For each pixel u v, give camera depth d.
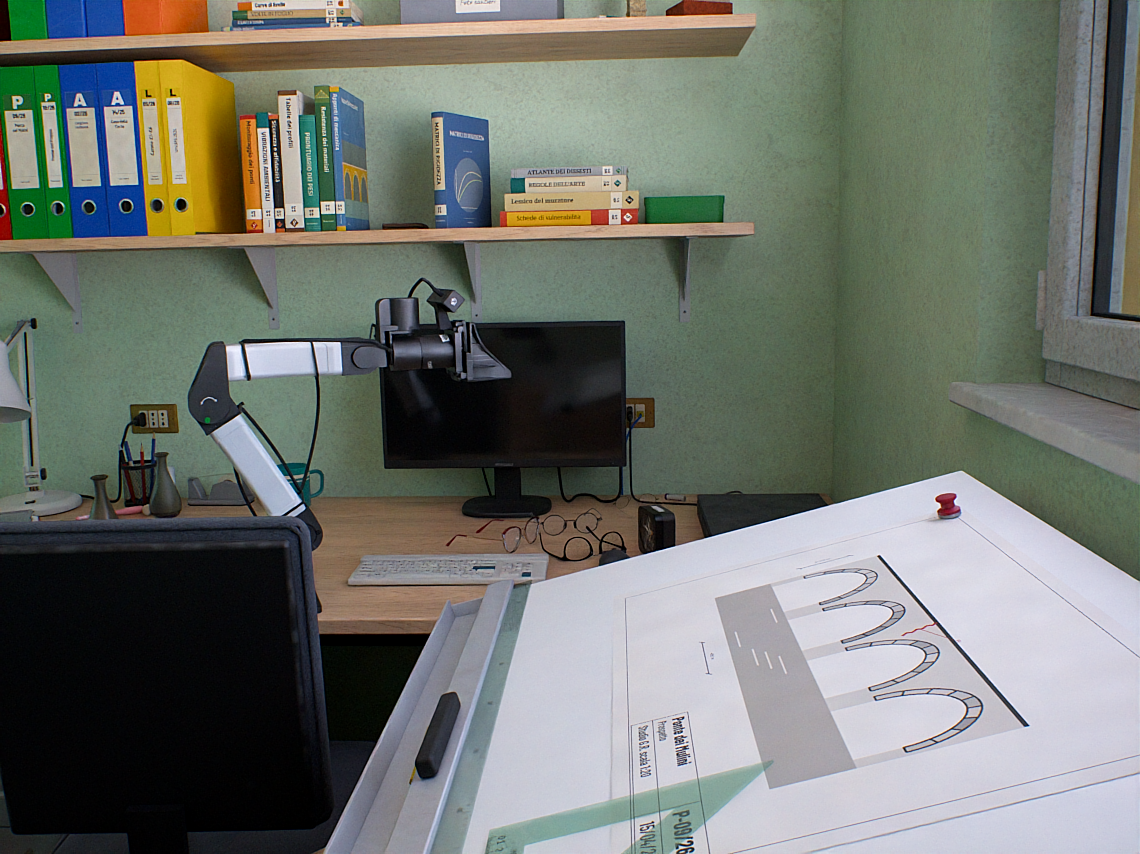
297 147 2.103
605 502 2.357
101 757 1.287
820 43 2.277
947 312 1.573
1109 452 0.991
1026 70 1.375
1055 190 1.345
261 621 1.244
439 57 2.239
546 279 2.397
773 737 0.794
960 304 1.512
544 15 2.067
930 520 1.176
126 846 1.464
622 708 0.923
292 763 1.295
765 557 1.217
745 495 2.189
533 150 2.348
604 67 2.309
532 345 2.225
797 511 2.044
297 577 1.260
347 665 2.589
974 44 1.434
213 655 1.254
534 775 0.847
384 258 2.408
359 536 2.113
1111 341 1.197
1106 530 1.062
